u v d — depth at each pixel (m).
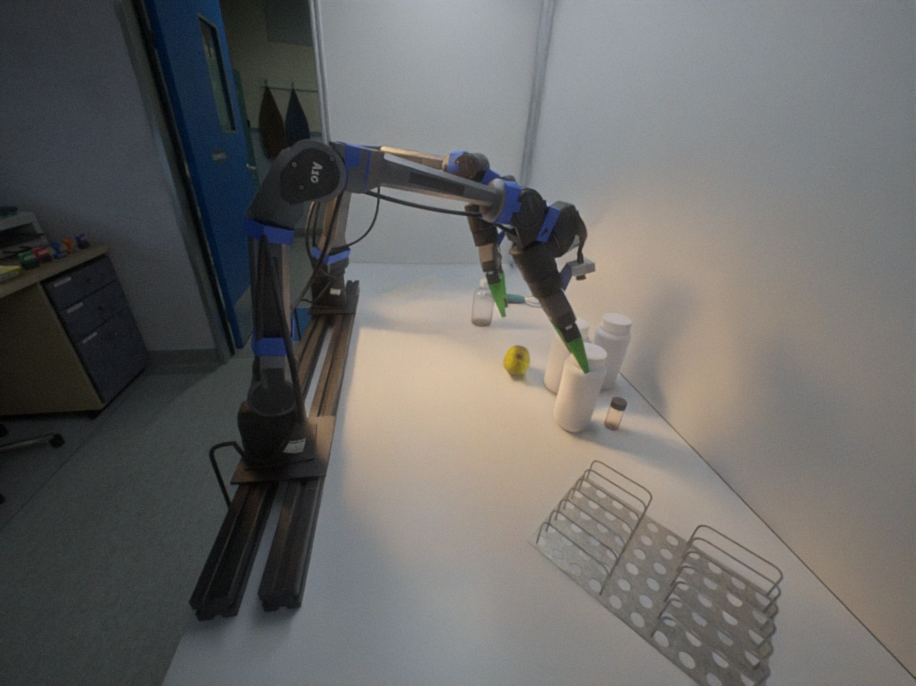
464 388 0.797
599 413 0.748
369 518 0.515
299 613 0.410
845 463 0.446
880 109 0.406
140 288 1.933
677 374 0.708
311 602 0.420
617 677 0.376
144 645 1.013
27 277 1.371
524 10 1.204
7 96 1.491
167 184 1.732
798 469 0.498
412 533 0.500
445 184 0.444
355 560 0.464
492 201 0.476
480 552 0.482
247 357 2.292
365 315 1.087
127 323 1.899
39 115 1.536
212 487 1.464
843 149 0.440
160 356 2.129
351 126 1.286
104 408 1.815
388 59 1.211
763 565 0.488
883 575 0.413
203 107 1.970
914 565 0.388
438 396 0.767
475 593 0.438
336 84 1.222
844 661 0.399
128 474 1.495
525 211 0.494
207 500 1.412
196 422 1.775
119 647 1.006
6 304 1.446
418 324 1.055
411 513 0.526
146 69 1.552
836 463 0.455
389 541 0.488
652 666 0.386
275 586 0.400
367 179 0.394
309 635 0.392
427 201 1.447
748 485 0.570
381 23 1.164
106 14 1.428
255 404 0.467
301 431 0.535
